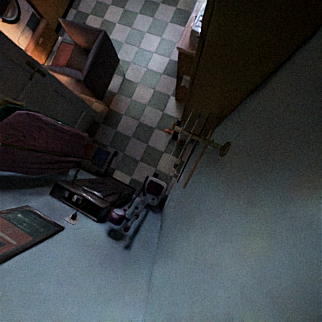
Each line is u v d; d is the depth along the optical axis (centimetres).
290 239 14.9
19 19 190.0
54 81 142.2
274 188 20.3
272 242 16.7
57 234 72.2
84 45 168.2
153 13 226.5
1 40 97.7
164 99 212.2
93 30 153.9
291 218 15.8
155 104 213.2
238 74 46.1
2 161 85.7
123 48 227.7
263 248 17.5
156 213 177.4
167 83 213.7
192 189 74.2
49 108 153.0
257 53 37.5
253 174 26.9
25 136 90.7
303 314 11.3
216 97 61.9
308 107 21.1
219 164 49.7
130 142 213.0
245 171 30.3
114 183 171.6
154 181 180.6
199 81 57.2
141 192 194.6
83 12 242.7
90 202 100.4
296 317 11.6
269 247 16.8
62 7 229.6
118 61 190.4
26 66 116.8
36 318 39.7
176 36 218.4
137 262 79.1
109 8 237.1
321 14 26.2
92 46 164.9
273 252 16.0
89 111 206.5
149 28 225.1
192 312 25.4
